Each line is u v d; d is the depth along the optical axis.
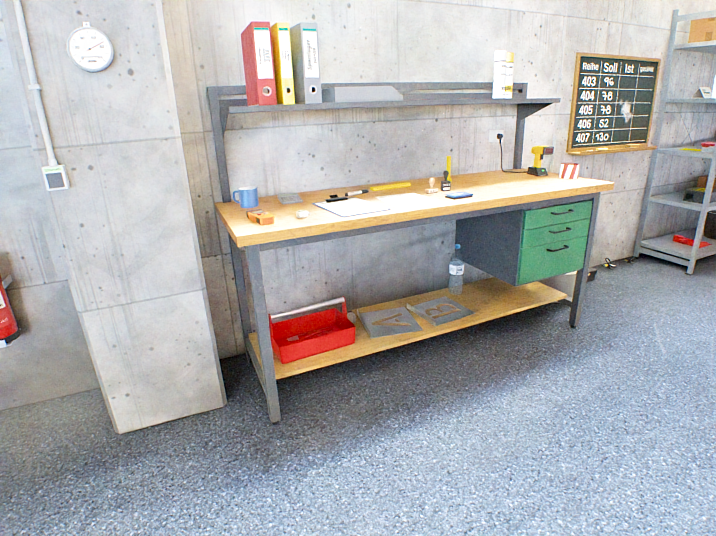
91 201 1.500
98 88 1.402
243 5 1.888
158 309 1.718
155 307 1.711
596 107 2.954
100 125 1.439
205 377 1.896
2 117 1.649
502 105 2.633
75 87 1.373
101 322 1.641
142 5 1.378
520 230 2.144
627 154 3.260
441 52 2.356
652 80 3.114
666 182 3.588
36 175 1.763
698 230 3.140
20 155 1.716
